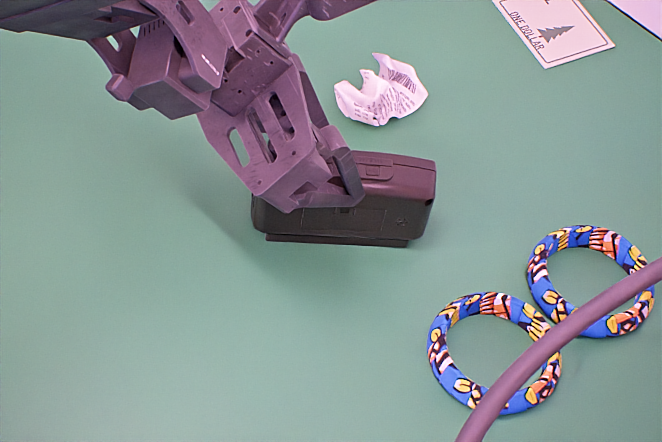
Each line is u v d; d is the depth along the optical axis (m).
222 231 0.768
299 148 0.607
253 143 0.631
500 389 0.241
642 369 0.739
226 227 0.770
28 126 0.802
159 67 0.592
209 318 0.728
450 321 0.731
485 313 0.749
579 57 0.895
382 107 0.837
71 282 0.733
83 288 0.732
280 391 0.704
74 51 0.846
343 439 0.690
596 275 0.778
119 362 0.704
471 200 0.804
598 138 0.850
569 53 0.895
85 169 0.786
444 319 0.721
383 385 0.714
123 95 0.595
